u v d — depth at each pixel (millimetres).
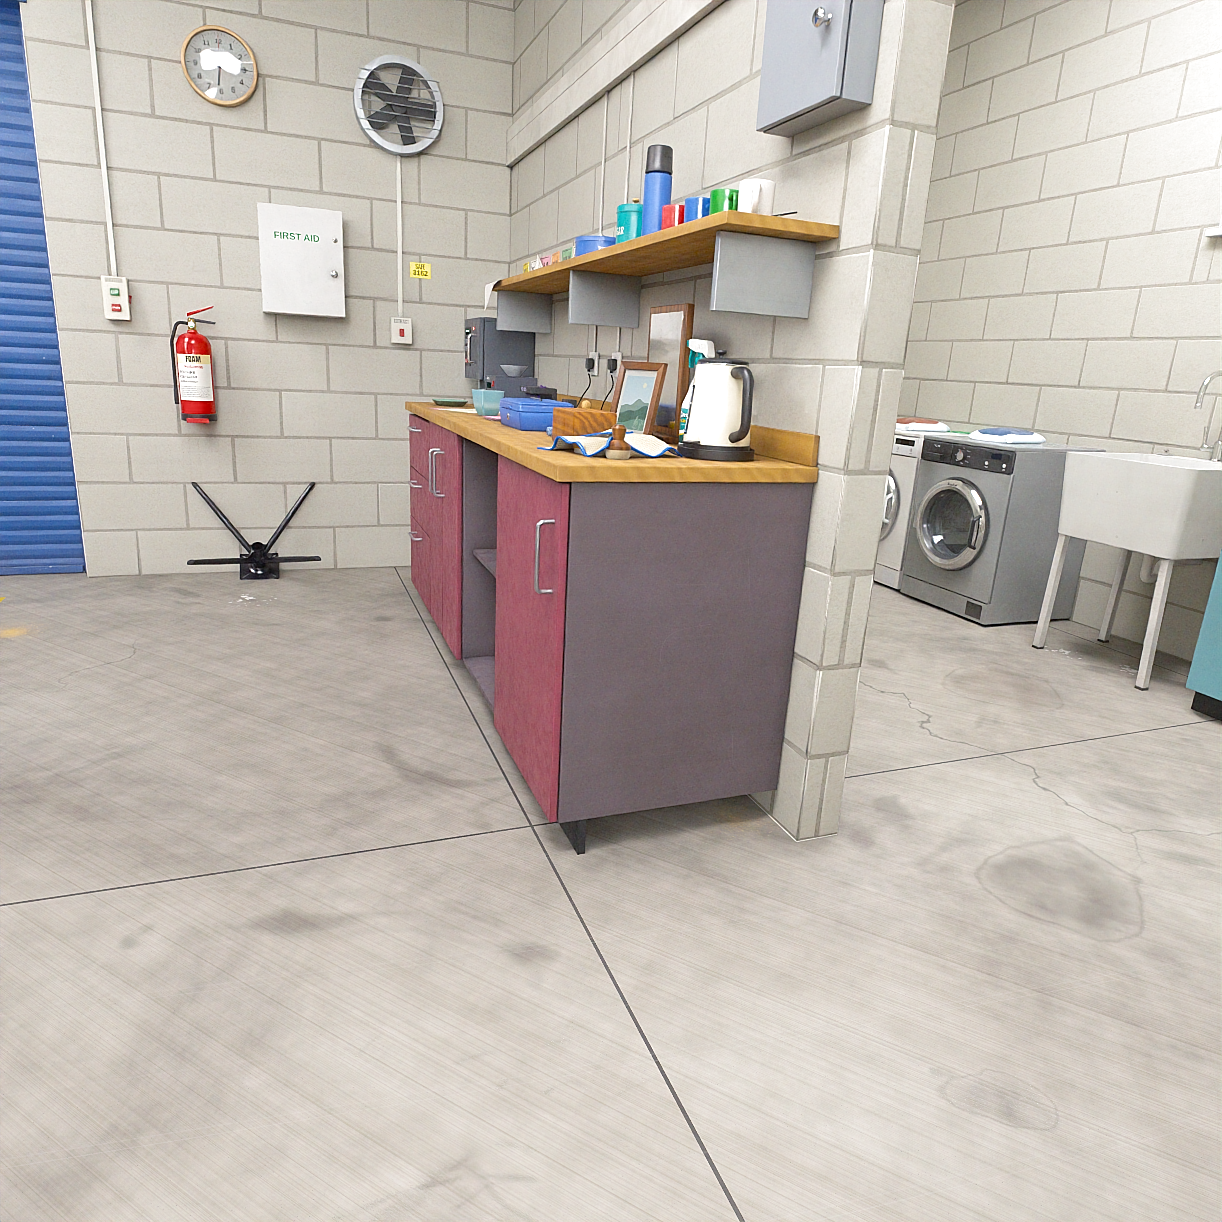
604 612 1769
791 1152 1206
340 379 4076
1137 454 3586
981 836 2093
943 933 1712
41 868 1753
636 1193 1133
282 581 4038
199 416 3743
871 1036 1431
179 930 1593
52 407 3783
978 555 3937
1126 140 3719
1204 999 1560
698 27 2264
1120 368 3809
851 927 1716
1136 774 2484
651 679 1859
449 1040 1373
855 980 1564
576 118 3197
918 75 1582
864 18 1572
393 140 3870
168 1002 1416
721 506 1801
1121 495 3208
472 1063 1330
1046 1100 1318
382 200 3925
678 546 1790
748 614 1905
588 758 1856
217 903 1677
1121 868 1983
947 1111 1289
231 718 2518
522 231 3968
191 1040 1341
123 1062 1291
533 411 2375
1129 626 3838
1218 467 3312
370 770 2253
